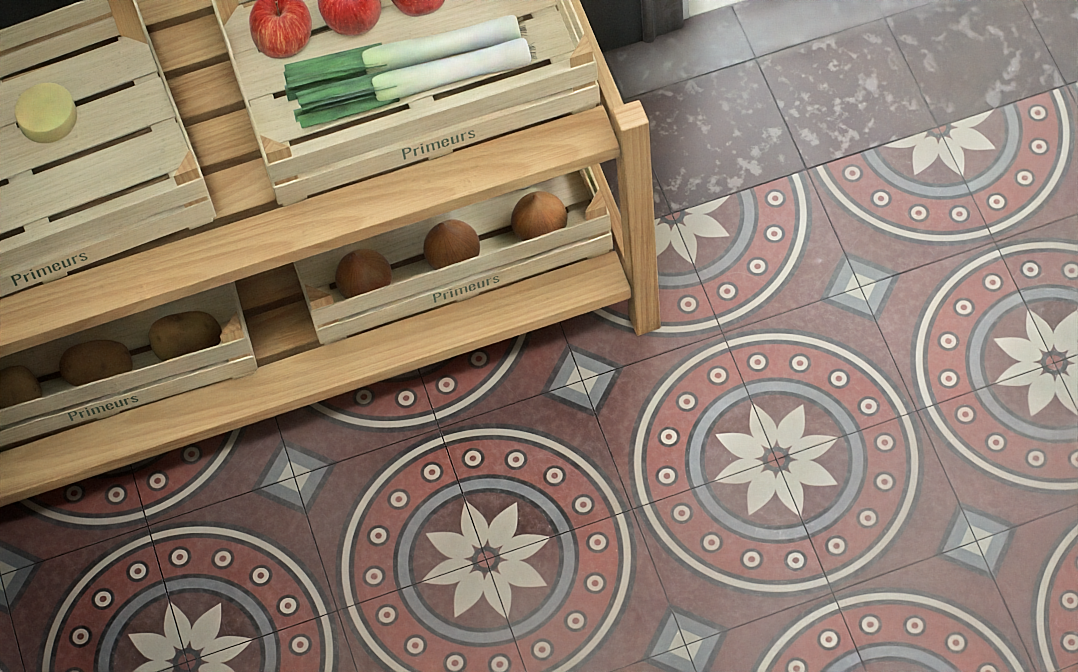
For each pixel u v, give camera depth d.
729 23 3.650
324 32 3.082
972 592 3.217
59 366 3.188
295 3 3.009
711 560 3.239
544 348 3.390
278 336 3.262
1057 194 3.508
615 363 3.378
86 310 2.891
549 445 3.319
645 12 3.567
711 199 3.504
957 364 3.377
